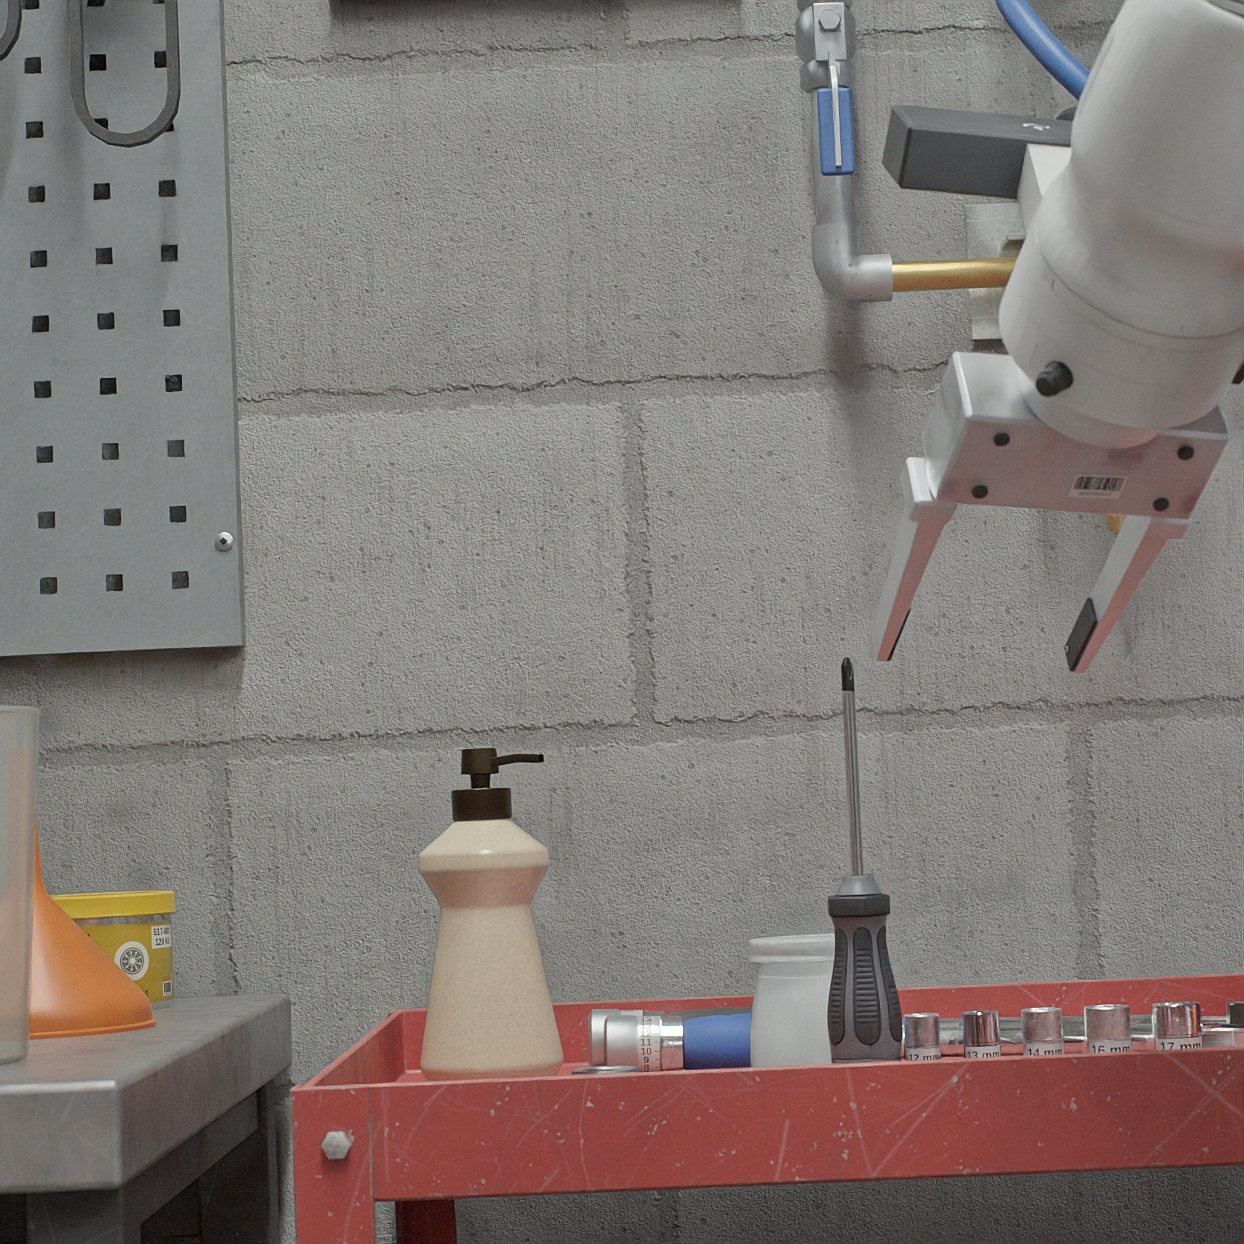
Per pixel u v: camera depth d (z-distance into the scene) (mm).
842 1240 1709
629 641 1735
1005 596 1734
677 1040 1546
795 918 1723
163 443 1722
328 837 1729
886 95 1754
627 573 1739
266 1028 1595
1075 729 1733
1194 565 1734
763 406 1745
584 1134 1197
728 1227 1712
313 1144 1195
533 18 1762
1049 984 1666
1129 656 1731
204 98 1735
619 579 1738
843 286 1681
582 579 1737
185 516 1742
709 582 1737
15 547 1719
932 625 1735
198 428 1722
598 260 1749
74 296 1728
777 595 1736
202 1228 1653
